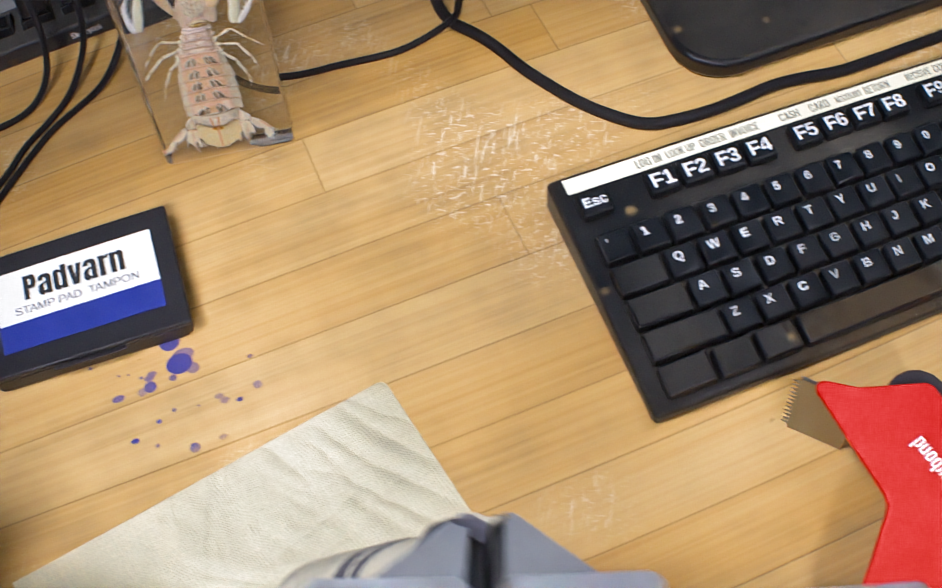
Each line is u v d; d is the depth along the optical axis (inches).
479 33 29.37
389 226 27.08
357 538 23.50
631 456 24.13
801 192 26.00
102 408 25.19
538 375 25.11
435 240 26.84
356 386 25.18
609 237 25.37
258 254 26.89
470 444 24.43
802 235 25.68
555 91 28.46
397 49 29.37
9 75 29.99
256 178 27.92
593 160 27.71
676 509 23.52
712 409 24.53
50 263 26.28
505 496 23.84
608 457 24.14
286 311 26.14
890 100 26.75
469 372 25.22
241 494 24.05
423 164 27.87
